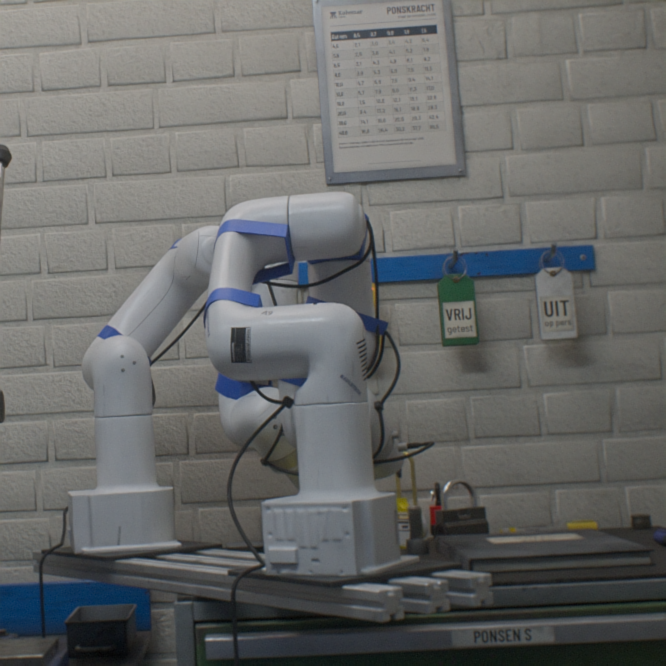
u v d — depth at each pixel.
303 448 1.466
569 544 1.723
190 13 2.271
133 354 1.838
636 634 1.483
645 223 2.170
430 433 2.155
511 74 2.217
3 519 2.190
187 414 2.189
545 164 2.194
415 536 1.883
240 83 2.252
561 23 2.223
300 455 1.473
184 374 2.196
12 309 2.230
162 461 2.183
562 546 1.704
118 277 2.223
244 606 1.567
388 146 2.211
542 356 2.156
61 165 2.254
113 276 2.224
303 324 1.471
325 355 1.459
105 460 1.826
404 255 2.196
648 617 1.489
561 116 2.202
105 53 2.276
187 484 2.173
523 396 2.150
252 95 2.244
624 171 2.184
